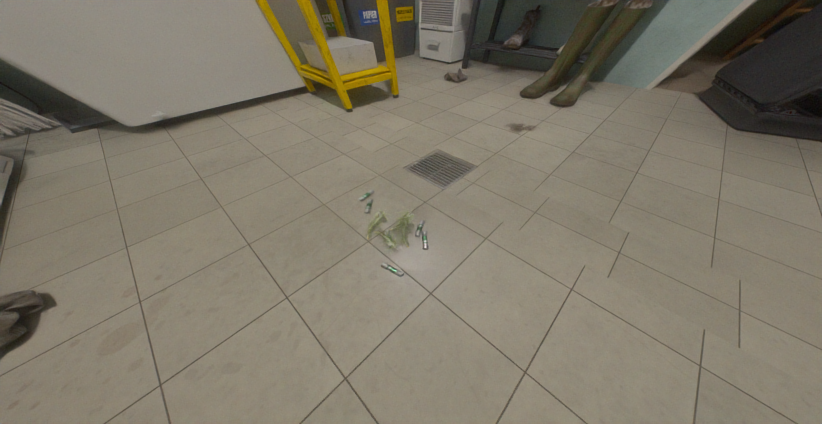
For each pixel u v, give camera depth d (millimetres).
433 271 374
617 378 272
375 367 280
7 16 447
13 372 278
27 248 410
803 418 246
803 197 499
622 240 417
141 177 561
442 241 417
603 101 909
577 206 482
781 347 294
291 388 266
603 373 275
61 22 489
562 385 267
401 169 580
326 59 637
